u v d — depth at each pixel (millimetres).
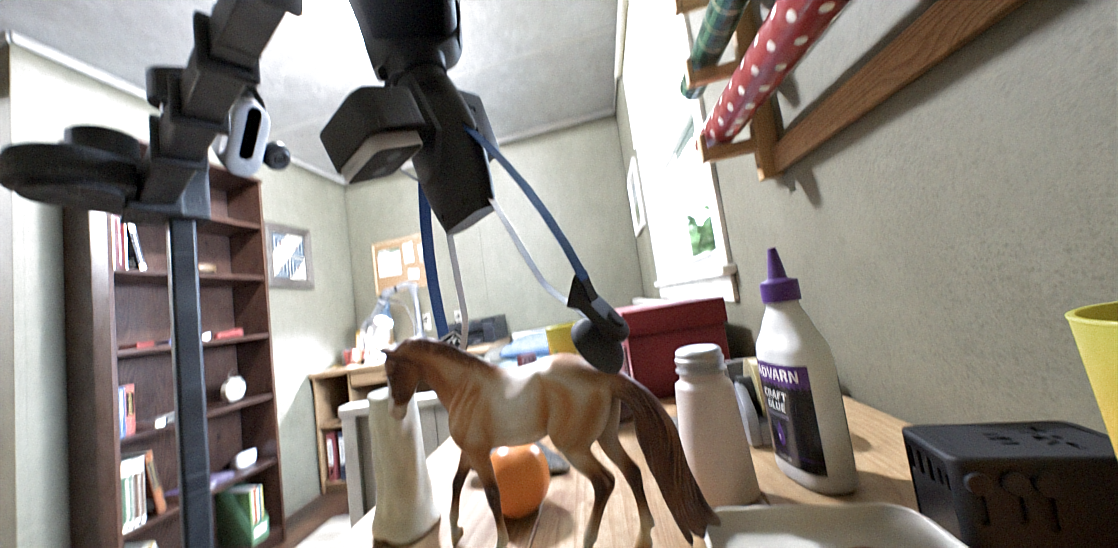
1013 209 267
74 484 1453
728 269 826
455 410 272
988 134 276
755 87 432
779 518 252
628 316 608
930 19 292
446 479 435
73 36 1556
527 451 334
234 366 2155
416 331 3158
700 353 302
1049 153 242
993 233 283
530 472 322
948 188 313
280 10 317
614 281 2843
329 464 2630
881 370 424
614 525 294
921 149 332
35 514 1370
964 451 206
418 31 274
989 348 299
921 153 333
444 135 270
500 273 3034
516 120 2866
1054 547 186
